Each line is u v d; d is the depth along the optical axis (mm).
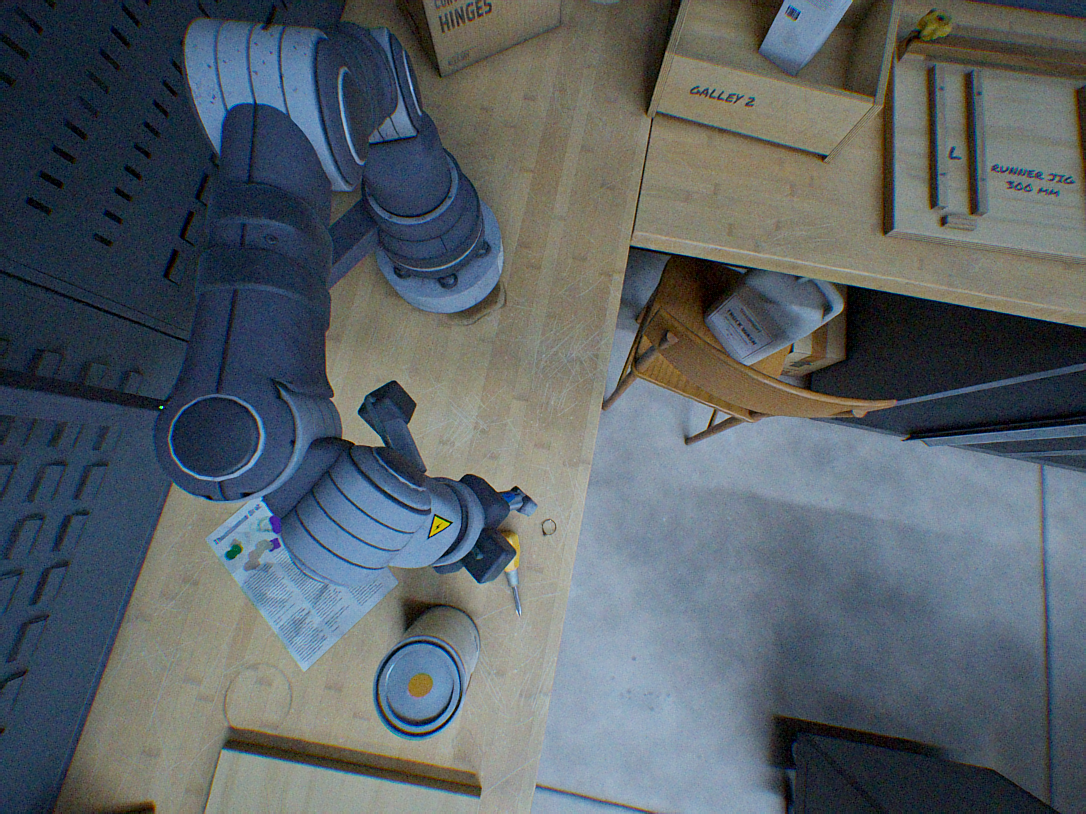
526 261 569
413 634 401
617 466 1454
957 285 562
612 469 1452
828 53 614
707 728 1299
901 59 607
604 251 572
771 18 626
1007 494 1436
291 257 144
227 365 126
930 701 1313
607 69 630
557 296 559
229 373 126
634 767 1278
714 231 578
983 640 1347
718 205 585
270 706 465
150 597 486
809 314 798
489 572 214
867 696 1316
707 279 1098
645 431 1477
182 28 419
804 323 802
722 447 1466
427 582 490
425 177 371
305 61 149
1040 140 585
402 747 457
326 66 155
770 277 814
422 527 171
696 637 1349
